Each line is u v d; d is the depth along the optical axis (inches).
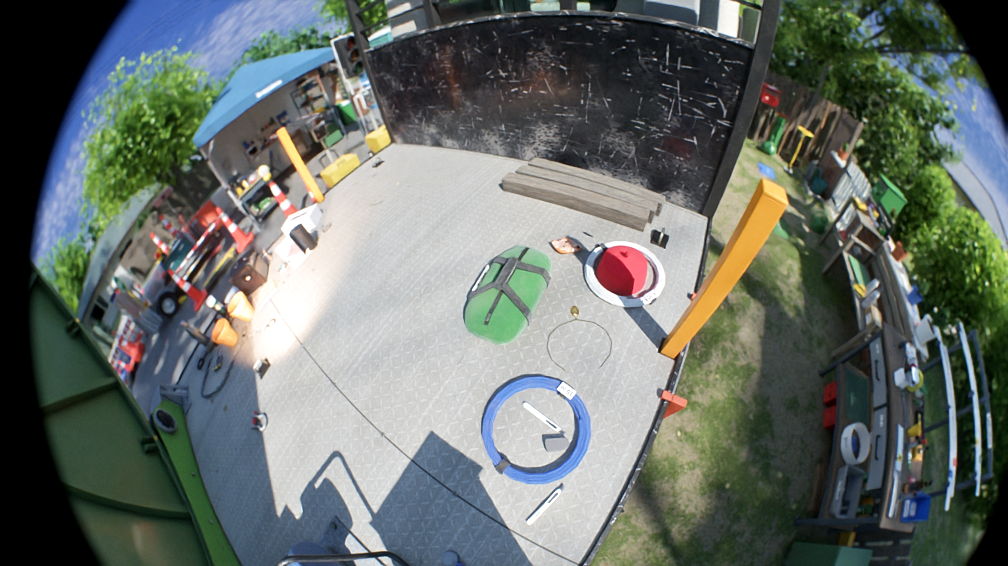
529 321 35.27
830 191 104.10
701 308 24.04
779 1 12.05
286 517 22.34
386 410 31.68
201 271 123.79
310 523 22.53
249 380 34.15
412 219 51.75
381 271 44.74
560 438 28.40
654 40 27.71
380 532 23.13
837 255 72.06
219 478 23.20
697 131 36.00
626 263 36.72
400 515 24.51
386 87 58.31
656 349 33.81
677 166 43.11
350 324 39.23
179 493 15.14
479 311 34.21
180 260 103.06
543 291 37.79
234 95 78.51
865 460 34.60
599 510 24.31
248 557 16.68
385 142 144.14
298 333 39.02
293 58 100.18
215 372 35.04
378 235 50.29
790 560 31.95
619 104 39.70
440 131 64.76
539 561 21.63
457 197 54.22
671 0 22.41
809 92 100.77
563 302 38.66
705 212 46.24
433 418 31.03
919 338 31.51
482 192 54.35
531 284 36.00
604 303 38.10
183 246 102.93
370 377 34.24
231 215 167.64
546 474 26.17
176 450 19.71
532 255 38.55
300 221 52.85
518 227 47.54
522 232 46.78
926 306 49.93
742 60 22.80
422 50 45.06
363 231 51.72
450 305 39.74
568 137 50.35
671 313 36.42
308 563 13.69
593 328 36.17
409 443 29.37
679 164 42.59
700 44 24.57
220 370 35.31
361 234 51.25
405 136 72.24
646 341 34.54
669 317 36.11
